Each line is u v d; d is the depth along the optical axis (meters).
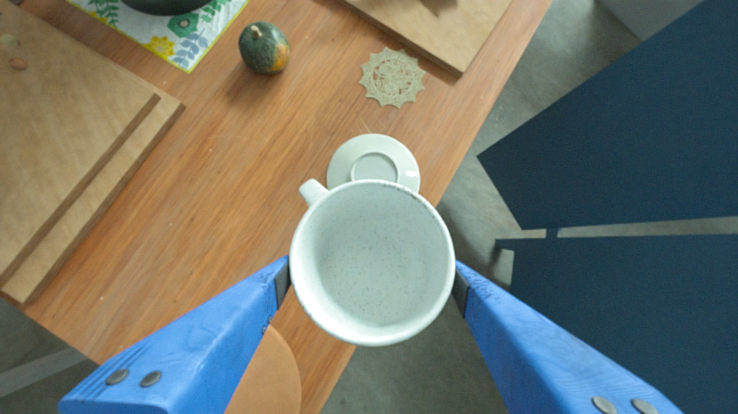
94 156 0.330
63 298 0.327
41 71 0.345
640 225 1.164
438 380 1.029
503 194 0.979
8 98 0.338
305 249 0.156
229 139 0.369
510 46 0.412
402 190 0.146
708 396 0.415
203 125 0.371
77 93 0.342
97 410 0.061
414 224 0.183
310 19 0.406
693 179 0.464
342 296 0.190
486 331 0.099
